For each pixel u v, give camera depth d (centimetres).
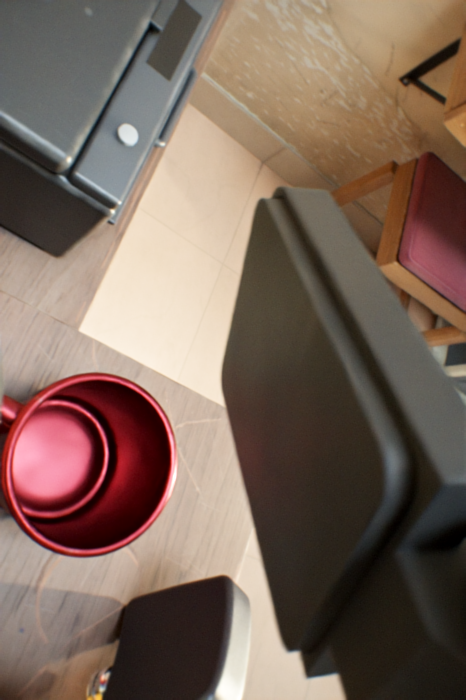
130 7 40.5
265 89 127.3
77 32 37.8
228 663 27.6
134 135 40.2
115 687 30.6
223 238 138.0
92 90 37.9
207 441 40.5
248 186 144.8
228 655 27.9
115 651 34.8
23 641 32.0
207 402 41.0
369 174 130.5
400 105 119.4
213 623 29.8
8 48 35.0
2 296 33.9
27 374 34.1
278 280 5.4
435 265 112.7
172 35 43.8
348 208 153.9
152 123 41.7
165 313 126.1
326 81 120.0
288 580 5.2
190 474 39.4
